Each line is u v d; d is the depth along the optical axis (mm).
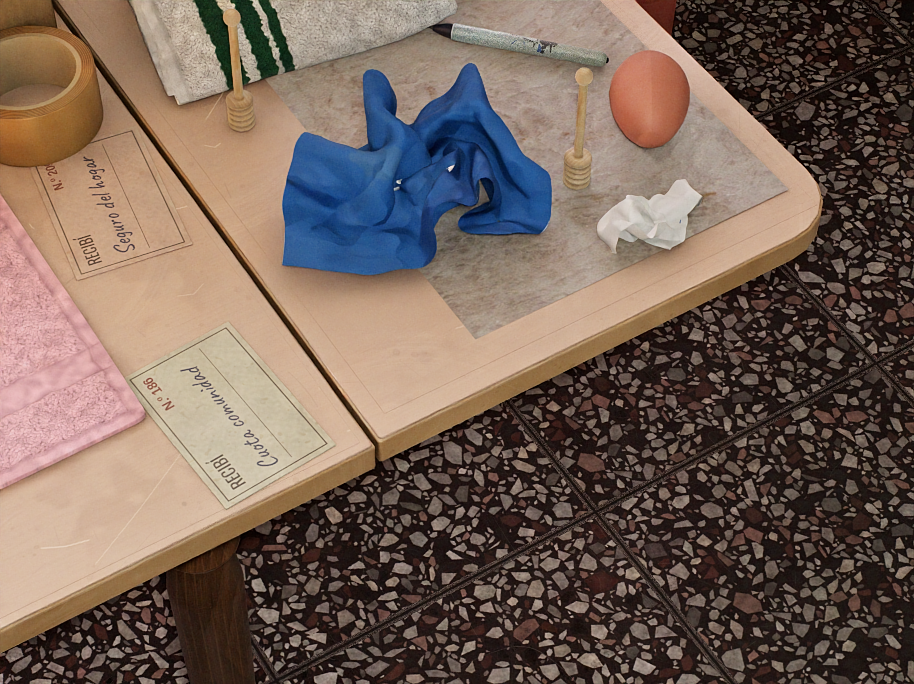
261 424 1264
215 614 1470
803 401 2225
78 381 1280
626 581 2070
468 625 2034
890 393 2233
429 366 1297
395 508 2127
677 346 2275
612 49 1497
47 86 1465
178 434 1258
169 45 1460
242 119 1426
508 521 2117
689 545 2099
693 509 2129
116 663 2002
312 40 1464
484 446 2181
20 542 1206
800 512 2128
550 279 1347
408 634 2027
